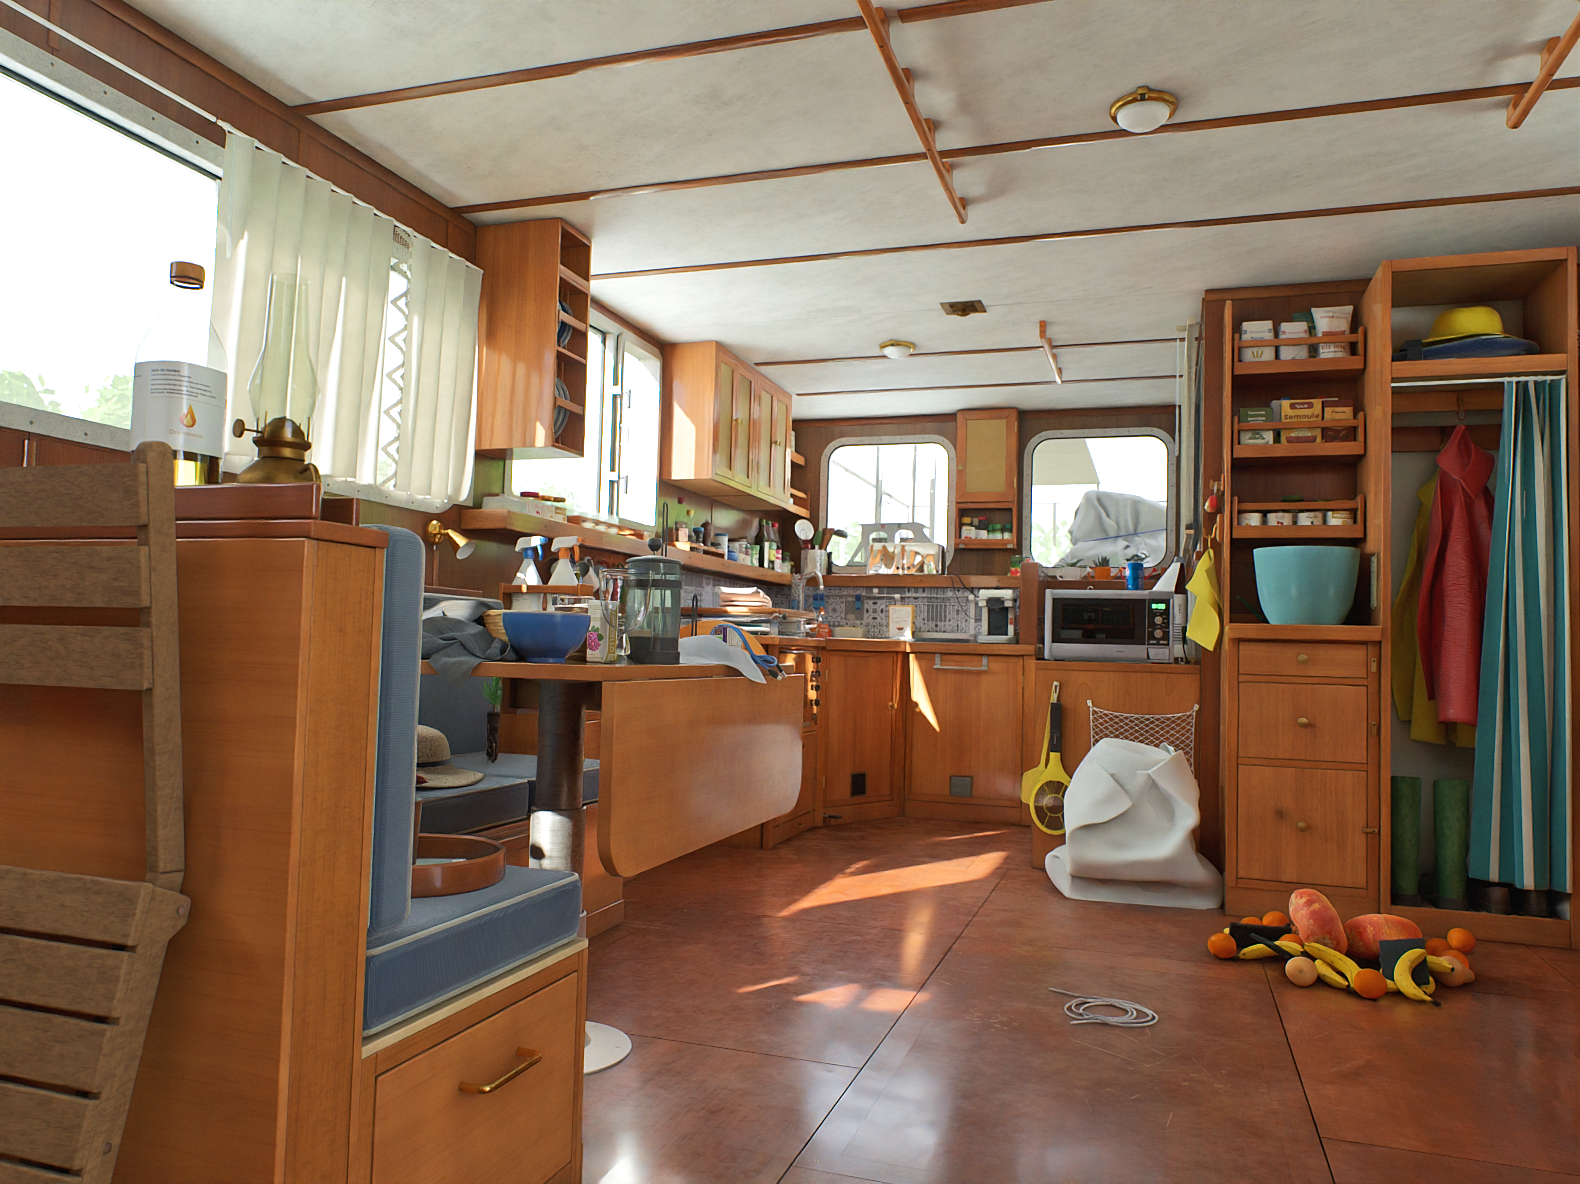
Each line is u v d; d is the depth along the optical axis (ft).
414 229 10.348
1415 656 11.699
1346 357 11.555
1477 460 10.827
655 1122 5.806
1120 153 9.269
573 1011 5.012
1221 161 9.366
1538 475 10.229
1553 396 10.278
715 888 11.486
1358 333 11.633
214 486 3.550
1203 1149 5.664
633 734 5.382
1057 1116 6.021
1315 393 12.211
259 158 8.395
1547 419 10.316
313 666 3.459
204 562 3.544
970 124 8.834
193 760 3.515
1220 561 12.425
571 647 5.590
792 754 7.704
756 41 7.675
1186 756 12.603
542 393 10.935
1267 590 11.210
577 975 5.058
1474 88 8.074
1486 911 10.439
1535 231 10.678
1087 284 12.544
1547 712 10.131
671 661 6.174
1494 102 8.267
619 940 9.363
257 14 7.546
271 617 3.449
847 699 16.191
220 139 8.219
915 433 19.722
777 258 11.968
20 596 3.497
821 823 15.759
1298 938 9.281
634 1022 7.337
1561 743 10.035
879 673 16.688
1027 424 19.111
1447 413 11.771
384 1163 3.797
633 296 13.422
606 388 14.070
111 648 3.386
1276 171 9.528
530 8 7.385
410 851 3.958
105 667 3.397
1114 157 9.346
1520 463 10.357
